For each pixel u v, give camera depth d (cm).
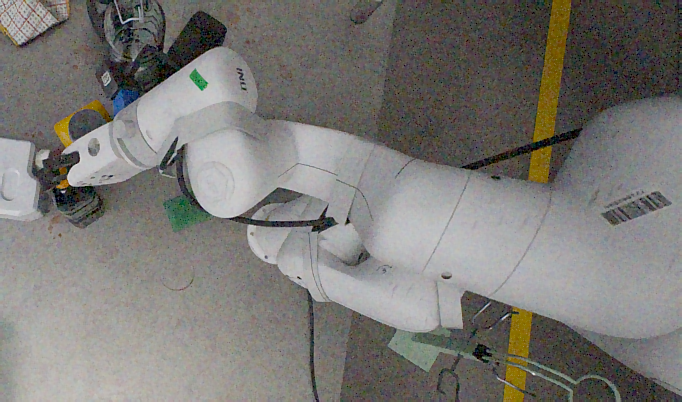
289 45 82.2
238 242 79.0
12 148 71.9
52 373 77.0
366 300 42.7
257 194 34.6
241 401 76.6
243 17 82.6
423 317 39.6
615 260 22.1
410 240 27.7
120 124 39.9
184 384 76.9
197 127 34.3
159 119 38.0
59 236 79.0
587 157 24.4
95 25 78.3
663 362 27.5
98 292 78.2
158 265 78.6
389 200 28.5
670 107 21.7
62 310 77.9
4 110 81.0
